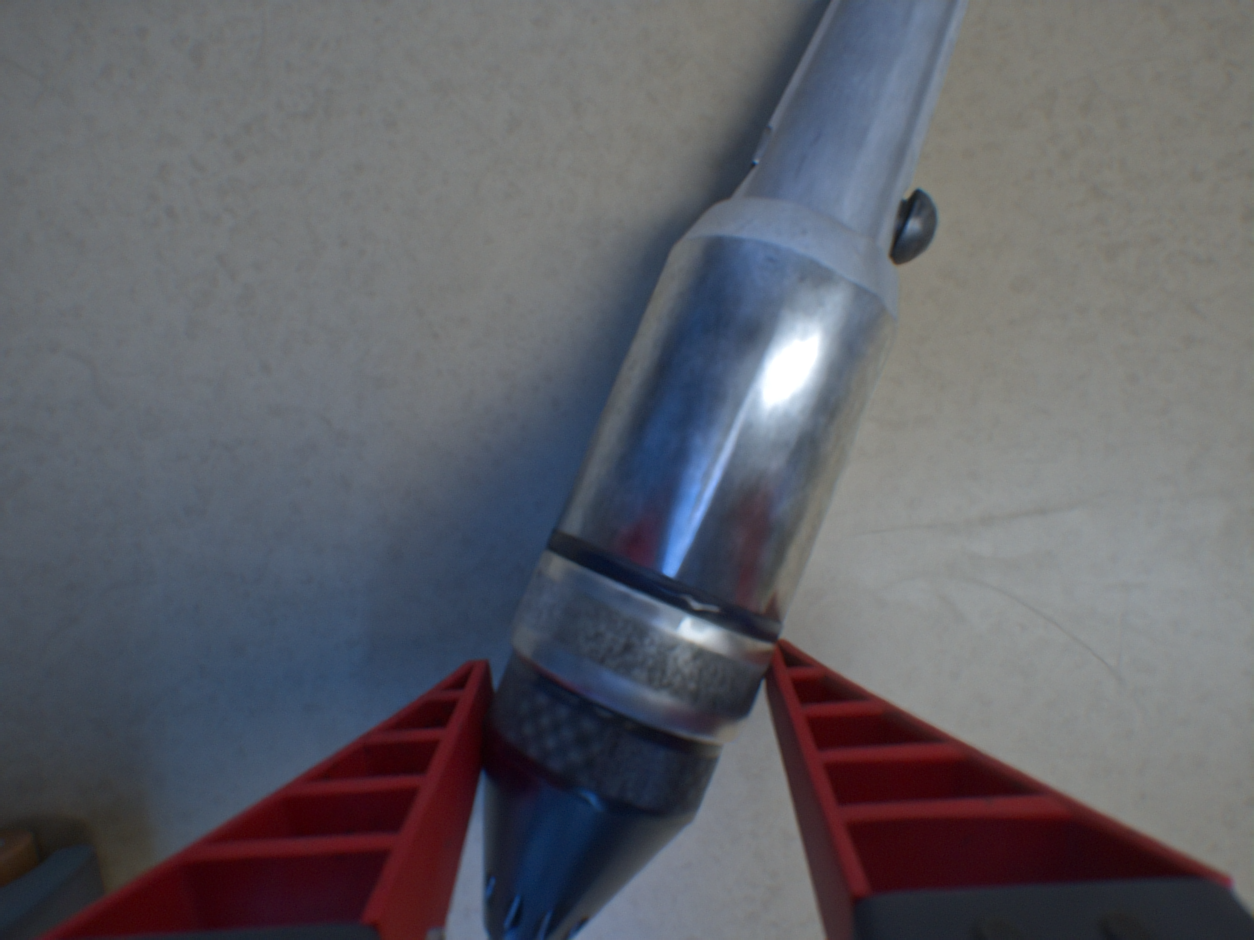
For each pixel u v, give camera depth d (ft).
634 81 0.578
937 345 0.573
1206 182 0.561
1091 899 0.274
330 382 0.595
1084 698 0.575
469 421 0.591
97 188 0.600
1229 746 0.571
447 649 0.596
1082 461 0.570
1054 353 0.569
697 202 0.578
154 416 0.602
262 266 0.595
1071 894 0.277
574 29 0.579
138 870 0.613
